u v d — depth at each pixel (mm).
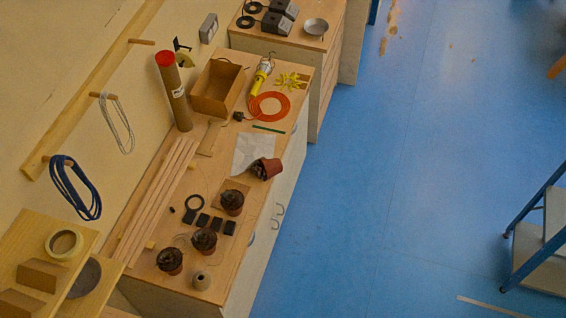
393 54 3866
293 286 2795
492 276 2807
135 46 1854
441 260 2868
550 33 3961
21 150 1403
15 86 1410
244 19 2747
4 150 1344
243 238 1995
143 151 2132
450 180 3183
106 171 1877
